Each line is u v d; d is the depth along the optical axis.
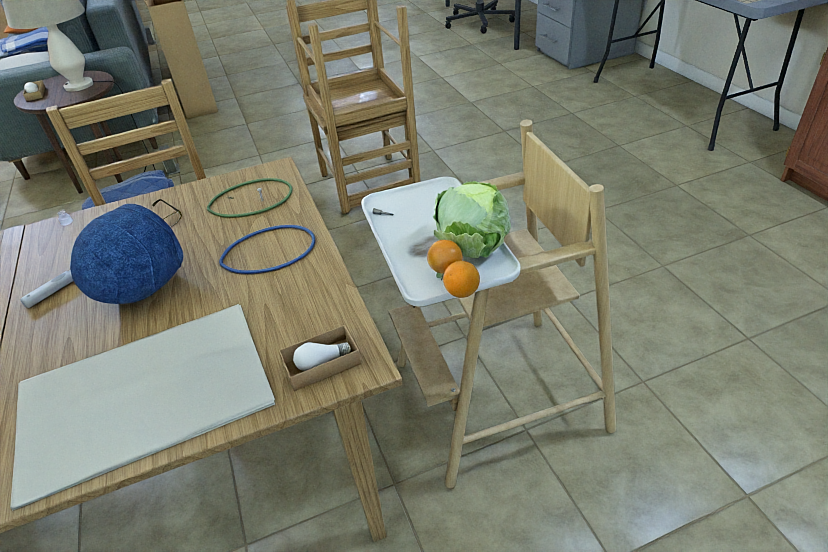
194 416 1.086
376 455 1.861
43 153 3.639
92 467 1.019
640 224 2.659
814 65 2.985
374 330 1.229
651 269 2.428
